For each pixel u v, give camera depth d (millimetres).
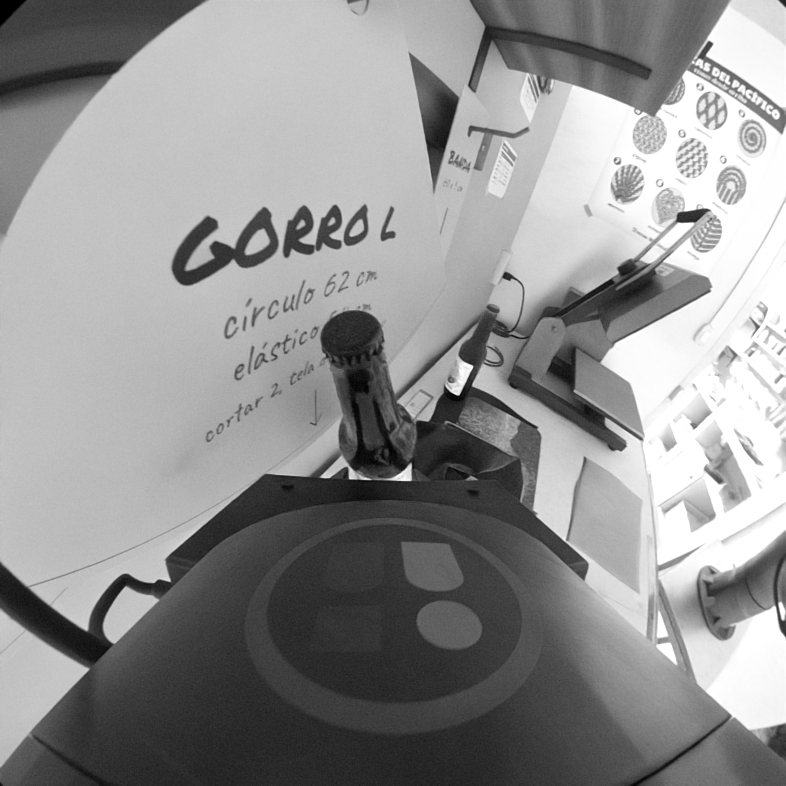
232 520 85
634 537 458
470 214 428
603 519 478
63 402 52
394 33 64
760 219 357
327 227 118
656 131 427
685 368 741
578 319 602
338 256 137
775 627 351
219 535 74
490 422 606
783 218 297
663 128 408
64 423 54
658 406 866
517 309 1022
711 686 450
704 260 543
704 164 393
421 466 481
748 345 1423
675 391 789
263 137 65
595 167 599
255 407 144
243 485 168
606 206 649
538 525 93
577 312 595
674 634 334
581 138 568
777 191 271
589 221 707
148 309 68
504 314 1063
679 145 410
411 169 139
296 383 167
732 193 382
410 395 613
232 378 118
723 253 492
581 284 835
